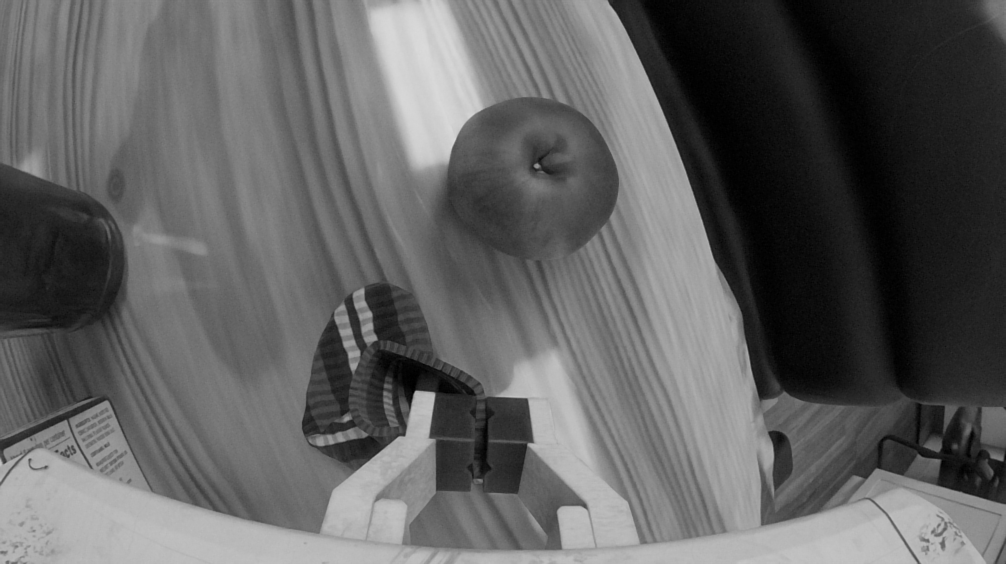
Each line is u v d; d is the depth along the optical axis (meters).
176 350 0.165
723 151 0.341
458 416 0.092
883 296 0.256
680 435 0.234
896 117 0.187
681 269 0.233
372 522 0.063
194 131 0.166
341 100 0.185
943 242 0.183
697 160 0.355
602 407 0.220
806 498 1.326
